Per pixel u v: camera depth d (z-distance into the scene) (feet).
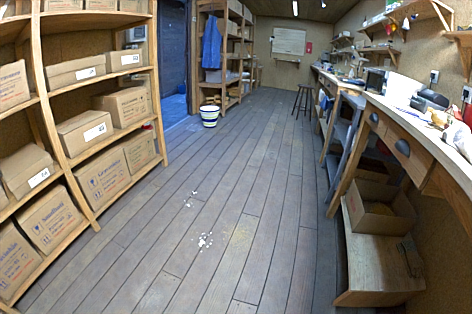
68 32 2.806
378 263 2.076
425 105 1.857
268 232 3.706
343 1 7.193
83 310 1.769
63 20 1.928
